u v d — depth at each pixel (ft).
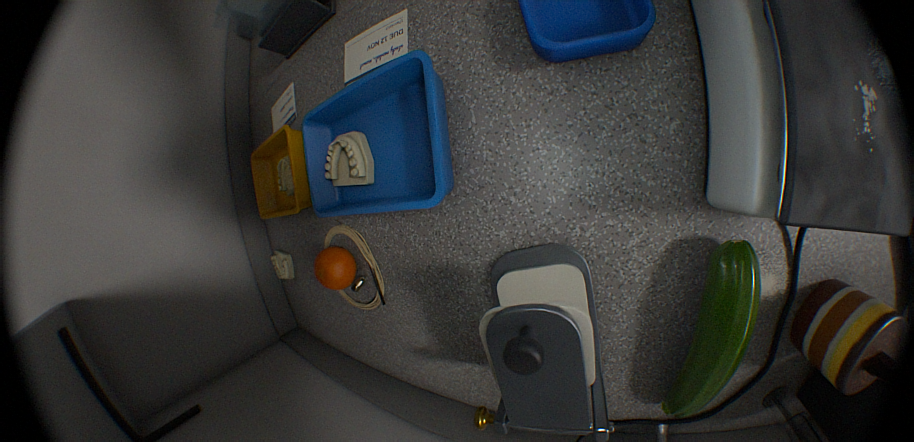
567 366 0.372
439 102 0.542
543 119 0.509
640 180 0.444
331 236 0.993
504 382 0.448
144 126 0.586
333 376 1.106
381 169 0.750
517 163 0.568
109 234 0.458
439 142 0.507
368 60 0.669
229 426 0.650
